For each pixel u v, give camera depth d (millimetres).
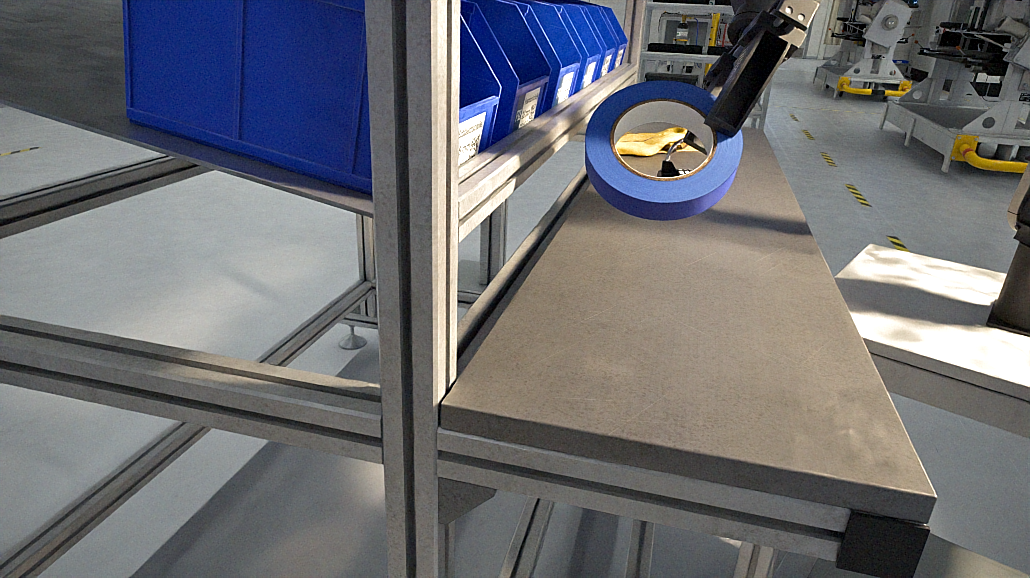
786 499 389
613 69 1341
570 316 554
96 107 508
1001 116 4446
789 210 884
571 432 409
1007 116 4437
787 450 396
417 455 447
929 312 775
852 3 8573
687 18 8693
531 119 723
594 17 1258
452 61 369
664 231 777
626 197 511
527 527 1029
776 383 468
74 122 471
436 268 393
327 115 450
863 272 887
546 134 642
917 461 392
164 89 475
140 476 1114
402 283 412
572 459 416
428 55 346
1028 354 686
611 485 429
